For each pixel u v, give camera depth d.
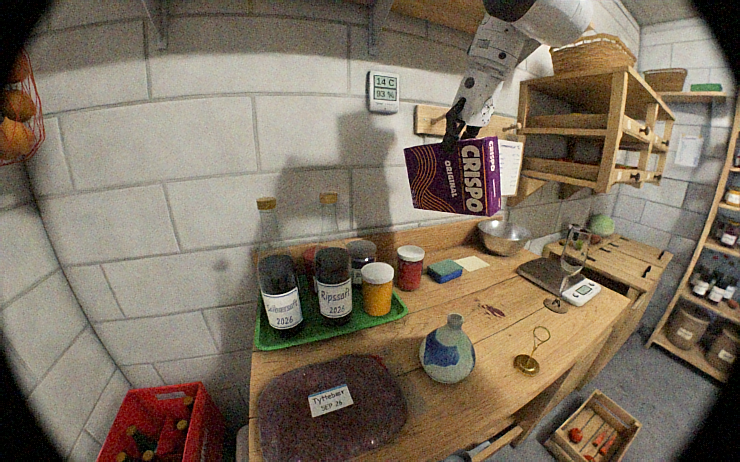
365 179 0.683
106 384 0.478
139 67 0.385
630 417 0.675
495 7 0.226
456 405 0.310
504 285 0.621
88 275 0.455
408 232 0.774
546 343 0.408
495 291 0.596
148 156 0.453
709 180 0.905
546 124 0.749
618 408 0.733
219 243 0.581
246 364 0.727
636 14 0.965
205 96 0.467
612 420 0.747
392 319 0.480
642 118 0.908
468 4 0.485
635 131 0.569
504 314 0.506
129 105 0.403
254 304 0.672
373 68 0.587
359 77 0.583
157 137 0.449
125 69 0.373
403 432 0.276
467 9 0.508
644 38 1.071
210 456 0.511
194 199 0.525
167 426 0.559
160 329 0.577
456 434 0.267
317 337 0.428
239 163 0.543
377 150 0.668
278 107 0.536
